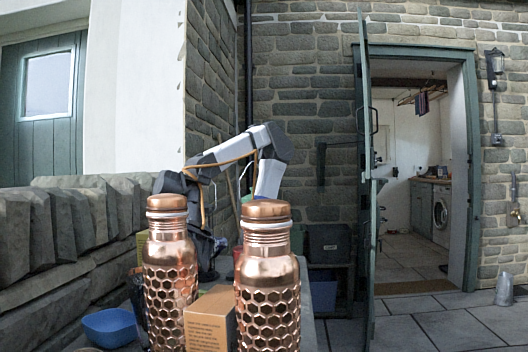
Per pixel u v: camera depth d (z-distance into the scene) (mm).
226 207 2448
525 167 2665
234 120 2771
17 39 1838
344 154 2812
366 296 2430
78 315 664
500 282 2328
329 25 2800
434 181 4575
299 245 2474
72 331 622
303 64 2834
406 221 5770
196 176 863
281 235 383
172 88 1505
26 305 515
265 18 2849
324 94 2816
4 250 484
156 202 452
